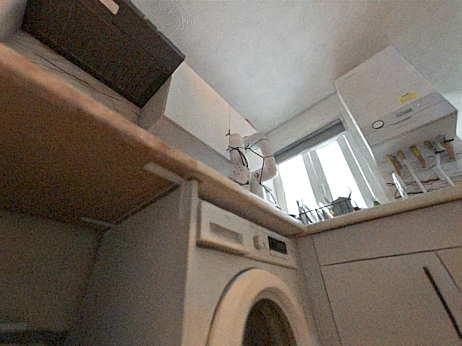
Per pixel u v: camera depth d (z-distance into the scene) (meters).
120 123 0.399
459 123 2.272
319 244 0.925
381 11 1.397
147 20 0.935
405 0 1.352
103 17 0.907
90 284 0.740
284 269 0.803
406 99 1.227
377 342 0.687
